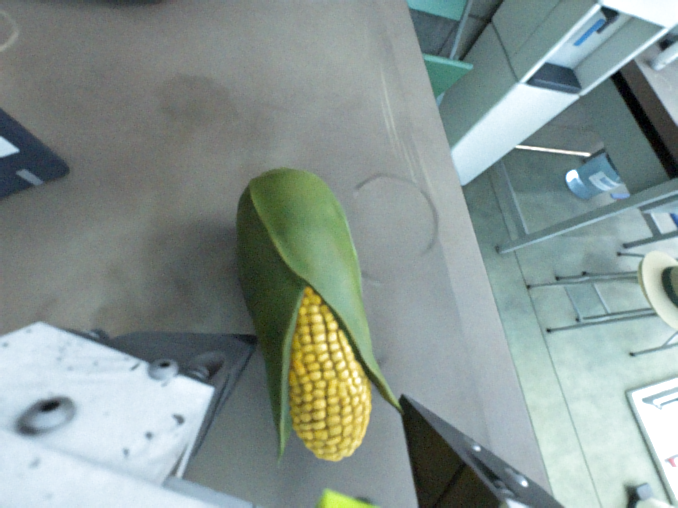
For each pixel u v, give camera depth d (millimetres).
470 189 1499
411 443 105
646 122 1071
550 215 1603
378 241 183
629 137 902
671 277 916
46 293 126
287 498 123
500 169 1370
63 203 141
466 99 1052
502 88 891
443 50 1060
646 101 820
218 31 210
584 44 843
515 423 165
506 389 171
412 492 137
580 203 1720
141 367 55
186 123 175
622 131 919
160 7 203
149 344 69
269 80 207
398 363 158
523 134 1089
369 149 210
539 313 1328
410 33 280
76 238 137
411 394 154
